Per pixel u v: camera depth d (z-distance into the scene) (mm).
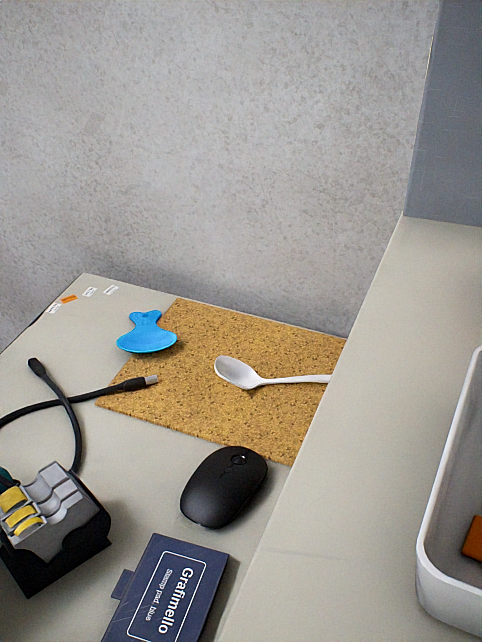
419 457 310
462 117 425
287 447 738
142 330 875
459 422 282
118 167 916
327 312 927
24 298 1147
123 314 921
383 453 312
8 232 1068
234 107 802
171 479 709
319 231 858
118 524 667
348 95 744
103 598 608
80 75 855
